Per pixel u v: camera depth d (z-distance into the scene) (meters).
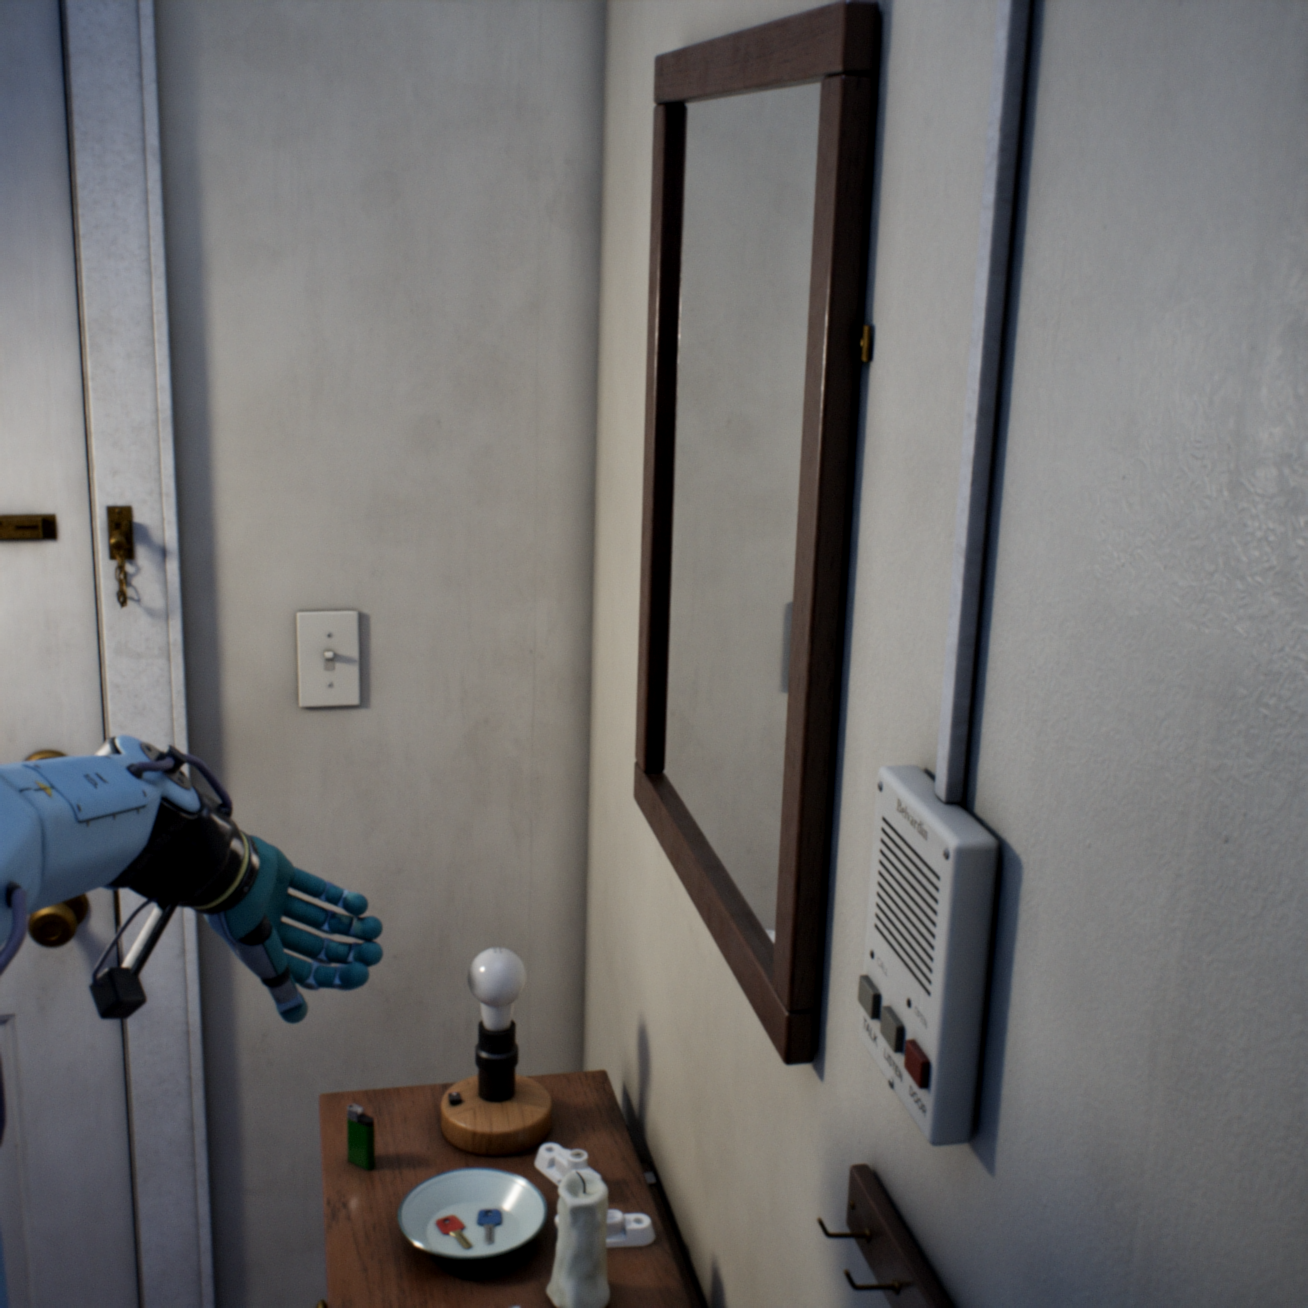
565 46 1.780
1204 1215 0.662
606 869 1.924
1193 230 0.650
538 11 1.765
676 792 1.500
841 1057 1.103
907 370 0.952
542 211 1.822
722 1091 1.420
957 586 0.855
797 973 1.130
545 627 1.950
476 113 1.780
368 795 1.961
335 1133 1.711
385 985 2.031
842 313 1.013
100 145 1.695
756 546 1.221
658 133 1.444
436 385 1.849
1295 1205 0.601
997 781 0.846
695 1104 1.520
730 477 1.287
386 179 1.780
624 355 1.739
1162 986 0.689
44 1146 1.995
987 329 0.815
